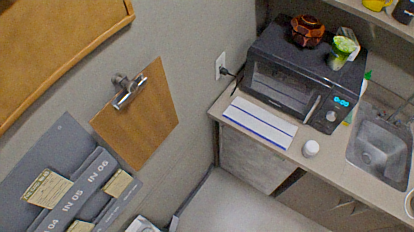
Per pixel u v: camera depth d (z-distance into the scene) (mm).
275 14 1077
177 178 1141
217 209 1587
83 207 542
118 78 443
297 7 967
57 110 357
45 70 293
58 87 339
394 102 939
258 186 1542
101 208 627
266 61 823
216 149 1465
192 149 1120
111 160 521
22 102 278
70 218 465
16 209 336
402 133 873
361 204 842
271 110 1003
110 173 591
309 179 978
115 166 548
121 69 456
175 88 693
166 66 595
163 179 976
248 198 1620
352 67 768
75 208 469
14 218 336
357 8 604
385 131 900
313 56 807
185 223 1536
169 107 656
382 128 903
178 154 987
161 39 520
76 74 361
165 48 552
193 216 1565
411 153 807
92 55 373
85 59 363
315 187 999
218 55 846
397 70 830
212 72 876
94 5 313
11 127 283
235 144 1231
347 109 729
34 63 271
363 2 614
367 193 742
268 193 1531
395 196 713
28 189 322
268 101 996
